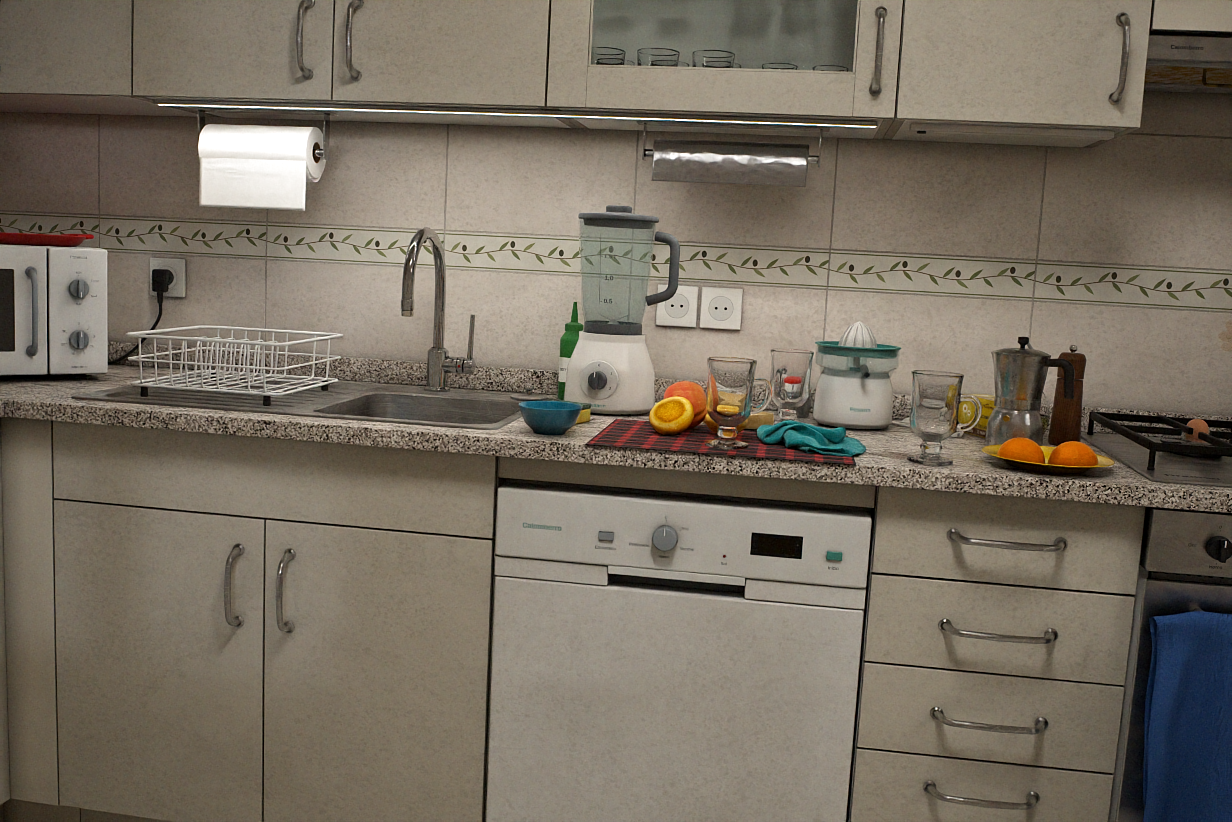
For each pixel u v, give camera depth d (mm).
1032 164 2252
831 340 2353
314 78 2120
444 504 1916
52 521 2038
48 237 2252
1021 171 2256
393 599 1950
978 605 1797
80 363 2266
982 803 1787
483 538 1922
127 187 2557
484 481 1900
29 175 2591
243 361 2372
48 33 2193
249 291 2540
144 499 2002
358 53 2102
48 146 2575
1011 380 1964
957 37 1936
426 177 2446
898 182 2296
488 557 1915
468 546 1918
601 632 1892
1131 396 2273
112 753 2073
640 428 2019
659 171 2185
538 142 2400
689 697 1881
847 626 1827
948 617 1807
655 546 1838
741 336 2381
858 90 1972
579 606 1893
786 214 2338
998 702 1810
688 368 2406
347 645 1974
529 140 2402
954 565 1796
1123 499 1705
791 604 1838
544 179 2407
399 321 2493
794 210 2334
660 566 1859
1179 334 2245
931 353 2325
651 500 1851
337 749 2000
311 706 1999
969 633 1763
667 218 2377
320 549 1961
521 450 1843
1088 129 1965
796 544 1819
